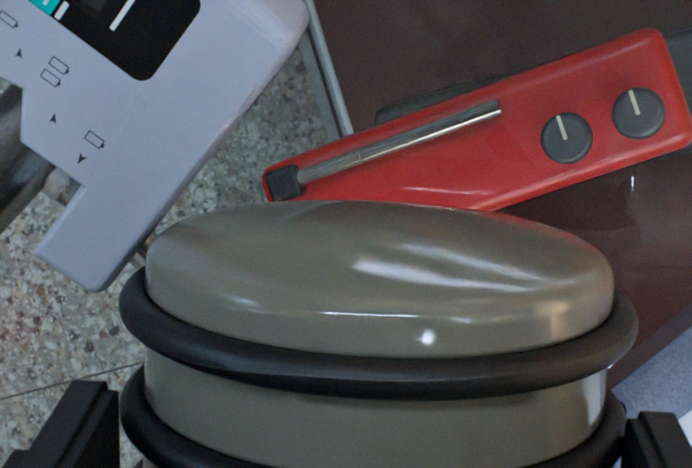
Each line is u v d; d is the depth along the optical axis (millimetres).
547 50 710
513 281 174
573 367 170
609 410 198
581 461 178
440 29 725
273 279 171
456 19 721
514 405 170
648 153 392
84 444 172
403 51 733
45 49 196
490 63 720
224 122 197
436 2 722
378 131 414
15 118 223
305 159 422
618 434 190
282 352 164
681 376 218
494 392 163
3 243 1352
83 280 213
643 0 692
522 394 171
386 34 734
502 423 170
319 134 1234
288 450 169
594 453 181
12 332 1369
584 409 182
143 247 235
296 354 163
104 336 1340
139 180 204
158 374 186
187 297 176
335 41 743
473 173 406
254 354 165
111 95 198
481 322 165
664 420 184
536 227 210
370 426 166
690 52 576
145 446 182
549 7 706
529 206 729
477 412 168
